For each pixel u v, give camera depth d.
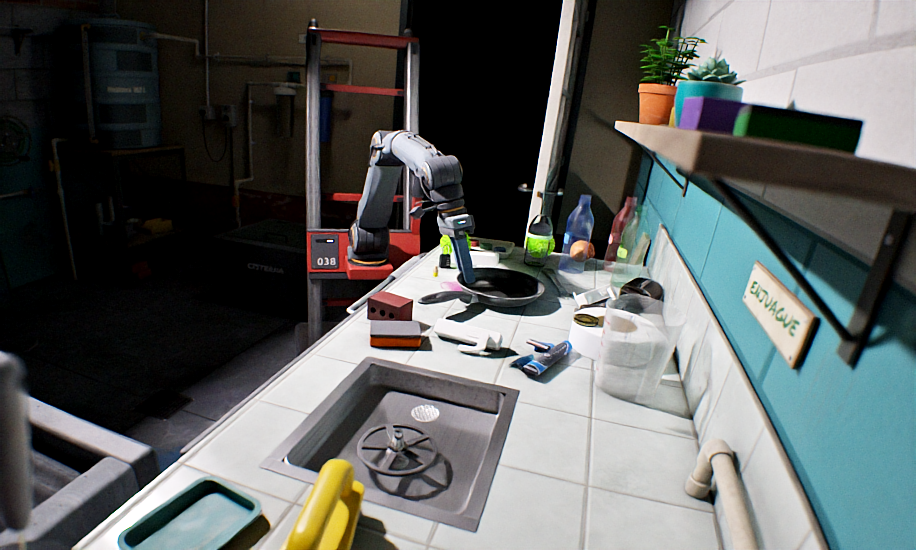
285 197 3.141
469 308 1.060
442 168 1.085
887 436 0.298
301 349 2.073
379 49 2.644
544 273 1.326
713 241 0.855
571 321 1.039
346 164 2.939
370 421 0.724
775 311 0.517
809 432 0.405
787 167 0.213
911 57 0.326
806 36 0.557
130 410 1.845
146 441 1.691
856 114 0.417
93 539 0.432
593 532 0.507
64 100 2.849
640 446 0.654
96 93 2.573
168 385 2.035
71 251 2.893
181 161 3.137
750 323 0.607
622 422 0.705
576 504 0.546
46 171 2.847
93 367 2.094
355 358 0.818
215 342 2.425
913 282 0.305
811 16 0.544
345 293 2.871
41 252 2.927
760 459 0.465
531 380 0.798
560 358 0.863
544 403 0.738
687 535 0.507
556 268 1.386
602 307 1.075
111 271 3.100
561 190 1.817
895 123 0.350
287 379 0.741
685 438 0.677
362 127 2.829
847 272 0.399
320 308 1.904
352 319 0.960
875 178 0.202
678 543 0.496
